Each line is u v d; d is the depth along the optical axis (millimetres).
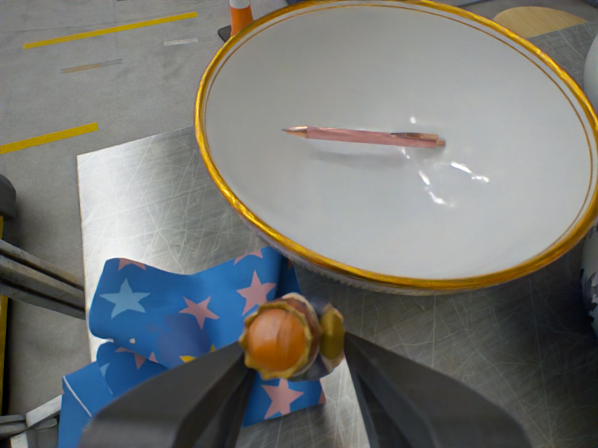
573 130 186
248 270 211
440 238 211
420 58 259
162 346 169
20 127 1490
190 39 1872
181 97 1615
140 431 61
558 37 399
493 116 235
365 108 280
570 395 198
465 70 246
